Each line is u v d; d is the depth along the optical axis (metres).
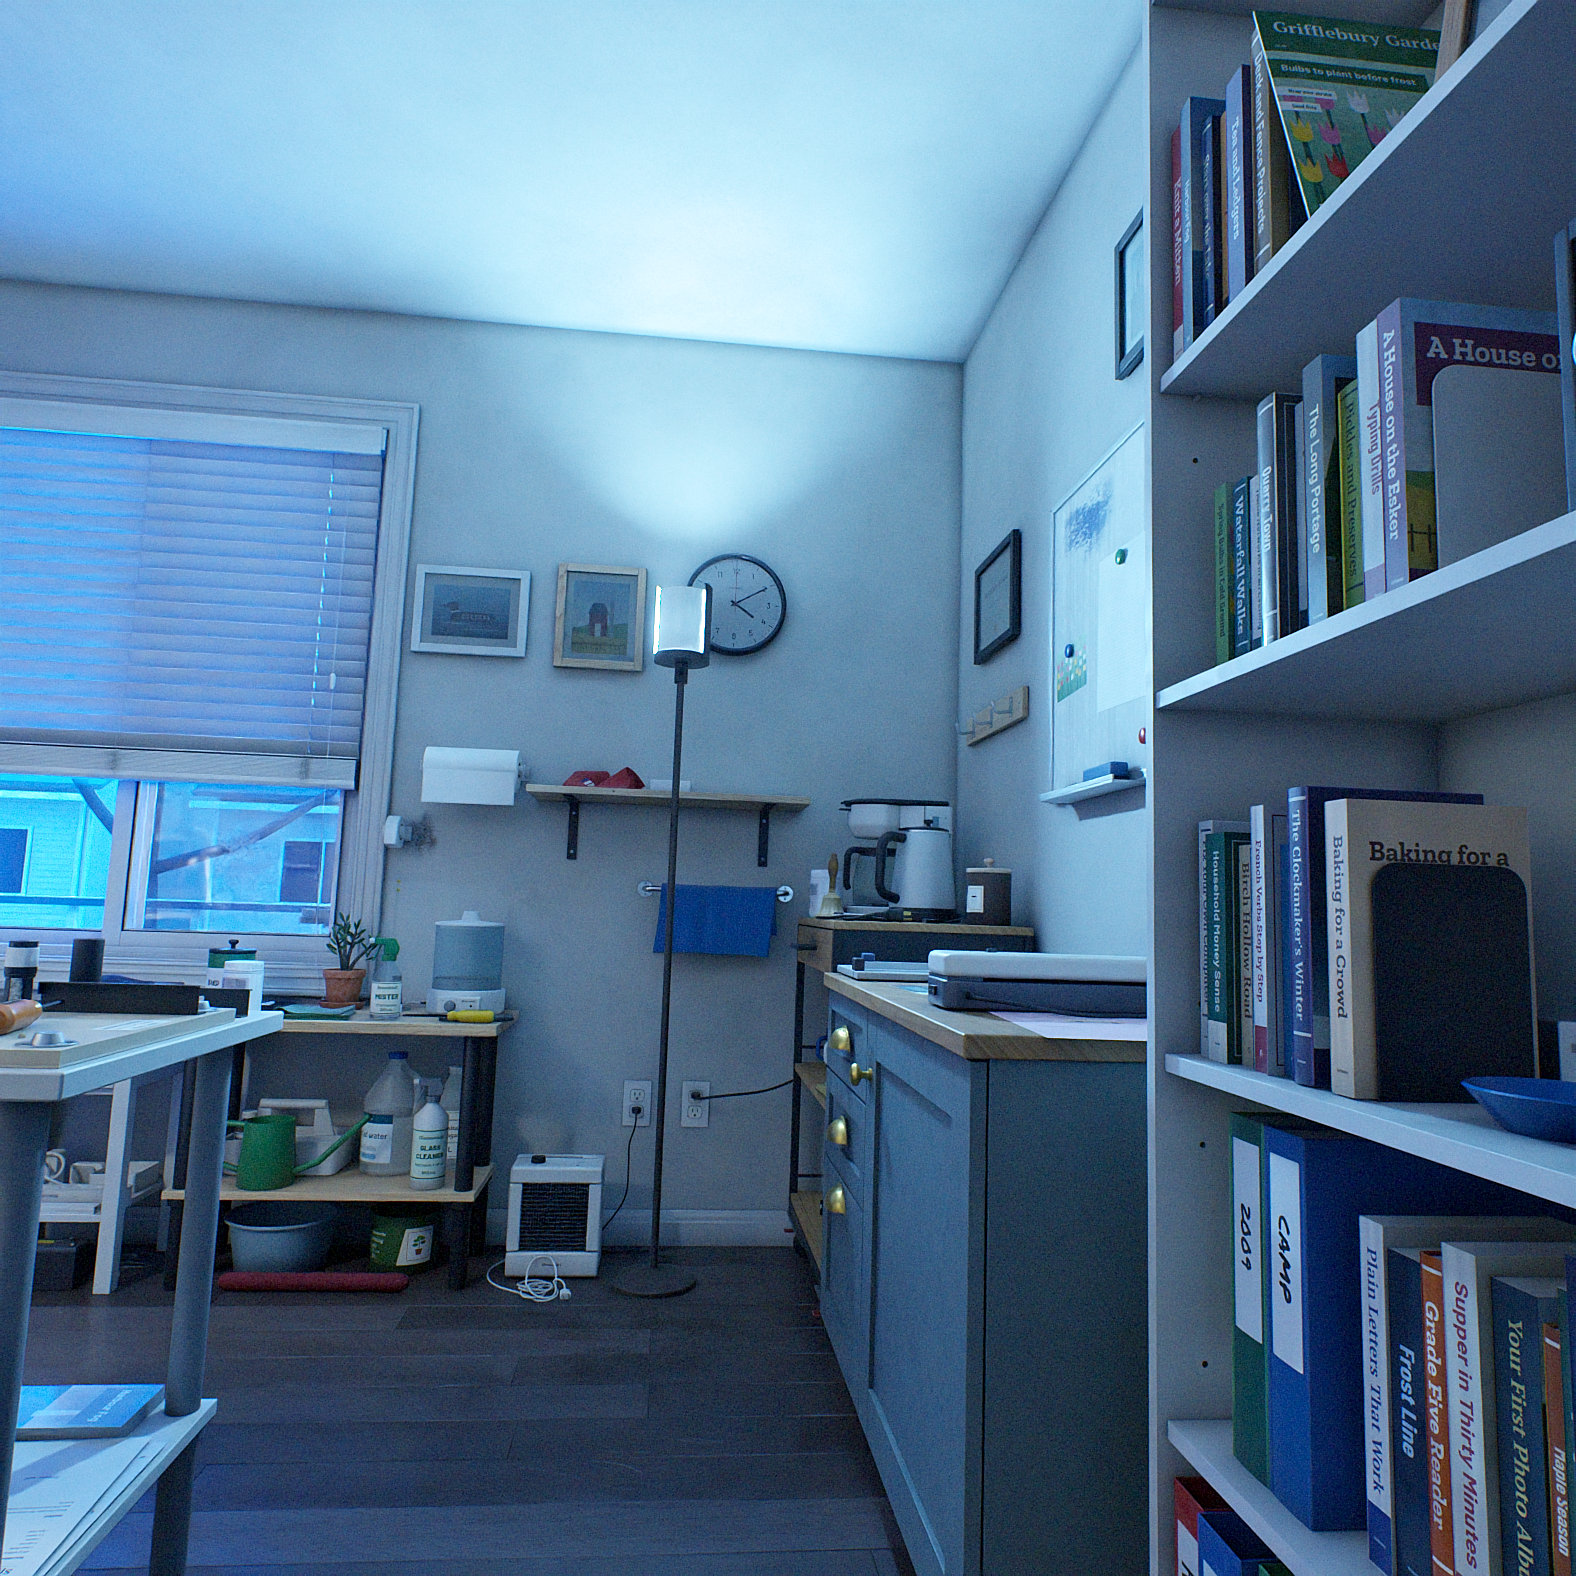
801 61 1.997
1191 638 1.037
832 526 2.973
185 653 2.755
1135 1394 1.073
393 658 2.793
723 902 2.747
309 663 2.789
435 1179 2.378
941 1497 1.154
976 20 1.892
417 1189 2.369
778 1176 2.762
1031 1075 1.098
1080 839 2.021
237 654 2.788
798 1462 1.668
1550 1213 0.827
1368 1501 0.752
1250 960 0.920
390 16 1.927
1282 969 0.872
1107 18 1.878
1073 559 2.092
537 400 2.925
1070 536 2.114
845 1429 1.779
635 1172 2.727
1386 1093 0.752
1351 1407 0.795
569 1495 1.554
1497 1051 0.765
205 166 2.345
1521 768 0.945
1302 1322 0.805
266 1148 2.334
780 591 2.902
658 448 2.946
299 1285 2.296
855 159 2.252
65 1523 1.060
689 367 2.981
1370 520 0.772
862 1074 1.604
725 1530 1.479
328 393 2.867
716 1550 1.432
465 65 2.035
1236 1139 0.907
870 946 2.174
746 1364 2.018
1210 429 1.064
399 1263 2.421
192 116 2.194
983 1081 1.093
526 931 2.765
